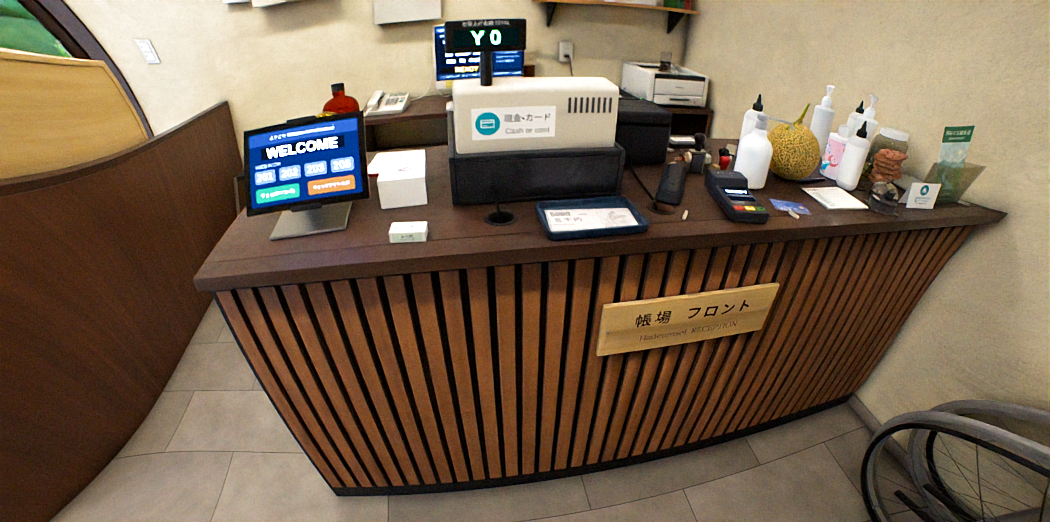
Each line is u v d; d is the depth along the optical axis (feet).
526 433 3.437
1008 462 3.131
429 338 2.652
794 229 2.540
